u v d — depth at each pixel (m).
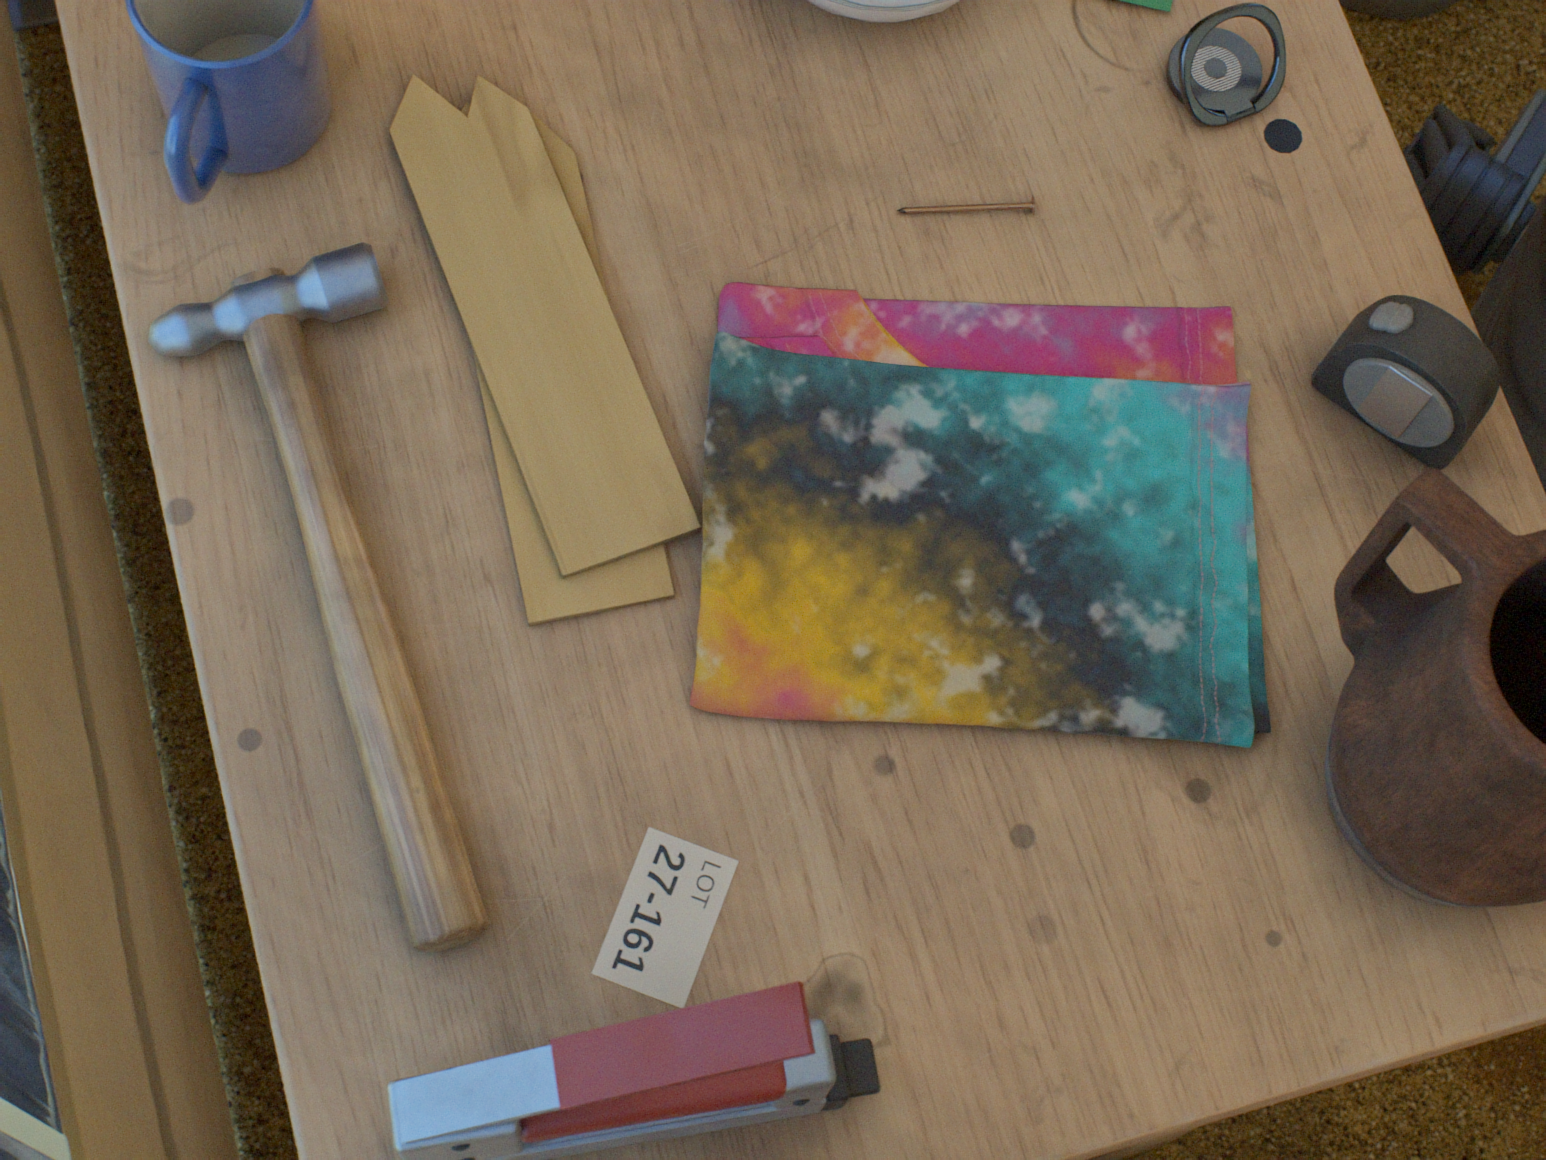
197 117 1.033
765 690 0.997
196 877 1.826
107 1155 1.222
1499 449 1.078
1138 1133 0.958
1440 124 2.026
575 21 1.121
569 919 0.970
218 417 1.037
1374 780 0.932
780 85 1.117
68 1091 1.142
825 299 1.074
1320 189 1.119
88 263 2.002
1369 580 0.957
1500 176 1.803
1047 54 1.134
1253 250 1.105
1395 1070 1.841
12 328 1.631
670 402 1.055
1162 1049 0.969
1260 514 1.057
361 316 1.059
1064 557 1.033
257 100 1.020
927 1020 0.967
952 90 1.123
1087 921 0.986
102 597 1.767
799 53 1.124
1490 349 1.468
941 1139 0.950
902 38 1.131
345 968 0.957
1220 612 1.032
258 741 0.987
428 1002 0.954
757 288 1.071
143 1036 1.451
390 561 1.019
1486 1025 0.983
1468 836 0.902
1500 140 2.149
